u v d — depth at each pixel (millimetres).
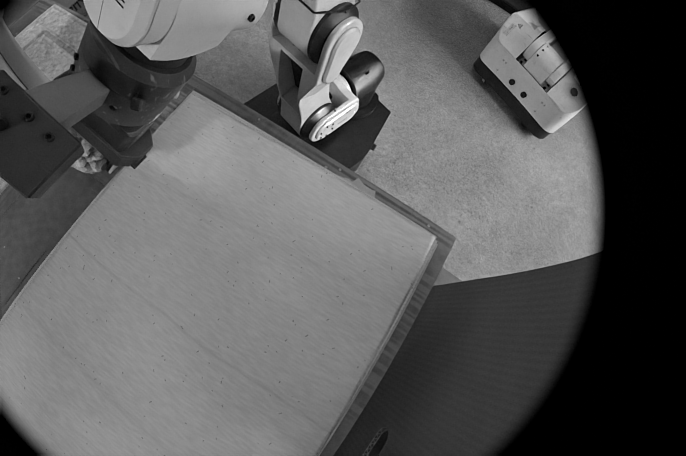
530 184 1195
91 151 339
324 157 392
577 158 1247
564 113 1031
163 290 316
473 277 1069
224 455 266
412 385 340
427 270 346
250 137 375
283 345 300
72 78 186
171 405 280
